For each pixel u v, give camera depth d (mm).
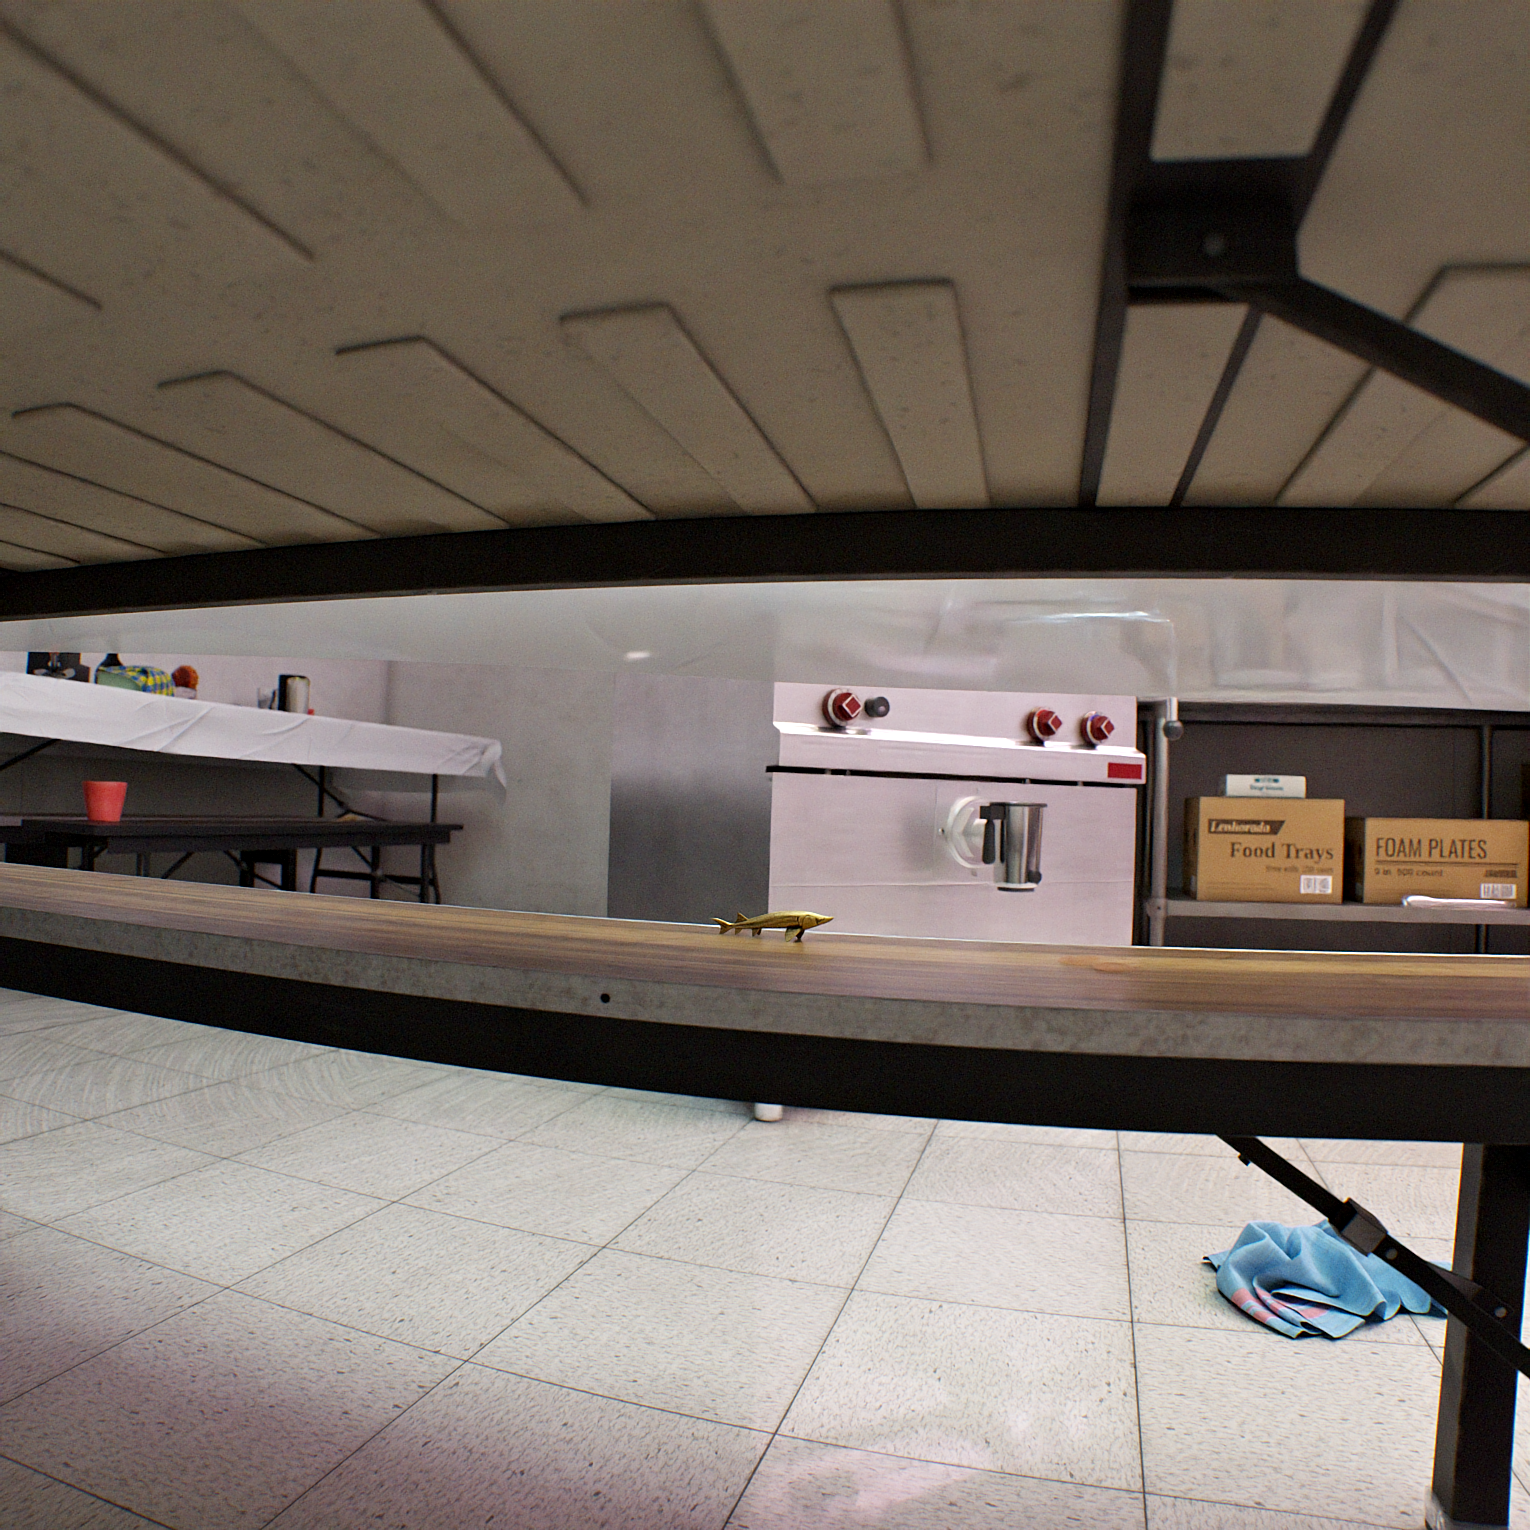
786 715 1702
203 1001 674
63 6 210
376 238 323
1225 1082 512
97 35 220
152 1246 1077
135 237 313
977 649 711
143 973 689
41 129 247
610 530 687
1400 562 559
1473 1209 651
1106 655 686
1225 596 665
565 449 534
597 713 4266
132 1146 1389
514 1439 789
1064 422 476
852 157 271
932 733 1822
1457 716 3163
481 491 620
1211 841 2903
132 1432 738
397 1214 1252
